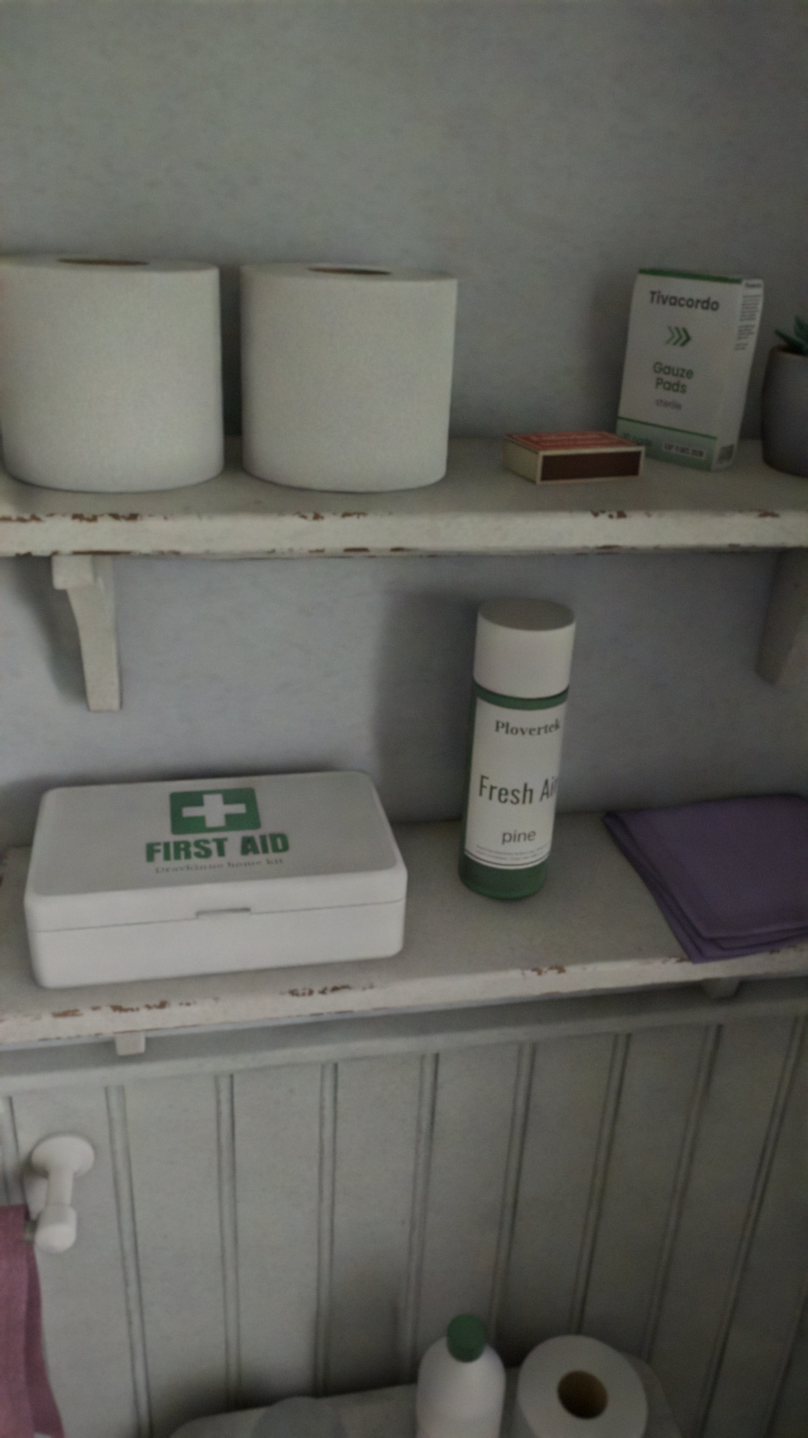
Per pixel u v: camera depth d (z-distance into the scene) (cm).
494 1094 93.8
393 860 65.6
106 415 51.8
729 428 63.2
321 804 71.0
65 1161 85.8
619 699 80.8
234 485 56.1
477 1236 101.0
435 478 58.3
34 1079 81.6
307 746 77.5
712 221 67.5
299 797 71.7
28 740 73.4
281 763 77.7
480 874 72.6
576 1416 98.8
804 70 64.8
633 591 77.2
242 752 76.8
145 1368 100.6
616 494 58.1
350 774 74.9
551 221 65.7
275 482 56.5
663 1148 100.8
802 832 81.5
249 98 60.0
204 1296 97.6
